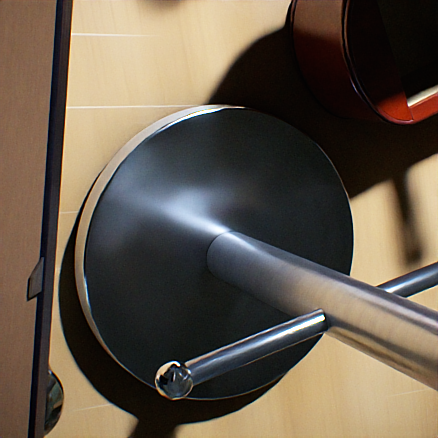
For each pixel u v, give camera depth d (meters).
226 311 0.469
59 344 0.451
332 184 0.488
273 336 0.351
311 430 0.524
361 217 0.521
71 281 0.450
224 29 0.470
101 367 0.462
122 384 0.468
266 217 0.473
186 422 0.487
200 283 0.461
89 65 0.441
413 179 0.534
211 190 0.457
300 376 0.516
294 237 0.482
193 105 0.467
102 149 0.448
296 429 0.519
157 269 0.449
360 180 0.518
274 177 0.472
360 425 0.539
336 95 0.470
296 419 0.518
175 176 0.448
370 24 0.441
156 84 0.457
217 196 0.459
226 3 0.468
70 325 0.452
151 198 0.443
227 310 0.469
